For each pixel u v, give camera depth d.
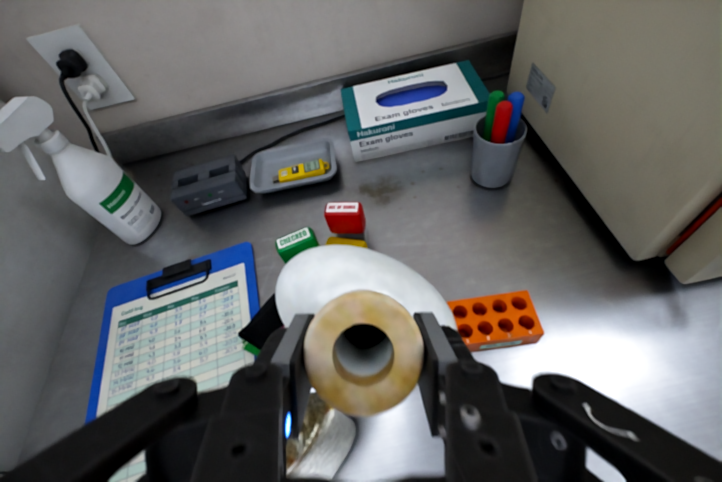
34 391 0.497
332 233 0.530
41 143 0.440
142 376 0.443
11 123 0.402
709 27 0.273
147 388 0.079
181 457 0.075
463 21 0.622
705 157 0.299
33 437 0.424
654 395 0.350
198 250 0.553
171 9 0.533
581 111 0.441
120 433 0.065
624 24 0.349
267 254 0.527
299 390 0.096
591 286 0.422
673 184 0.336
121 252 0.576
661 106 0.329
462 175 0.556
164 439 0.073
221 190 0.568
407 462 0.350
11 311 0.491
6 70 0.559
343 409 0.099
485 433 0.056
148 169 0.694
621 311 0.401
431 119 0.560
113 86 0.602
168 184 0.657
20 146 0.422
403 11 0.591
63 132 0.656
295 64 0.630
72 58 0.540
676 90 0.311
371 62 0.652
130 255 0.569
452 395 0.074
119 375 0.448
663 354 0.369
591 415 0.067
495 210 0.508
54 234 0.586
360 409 0.099
